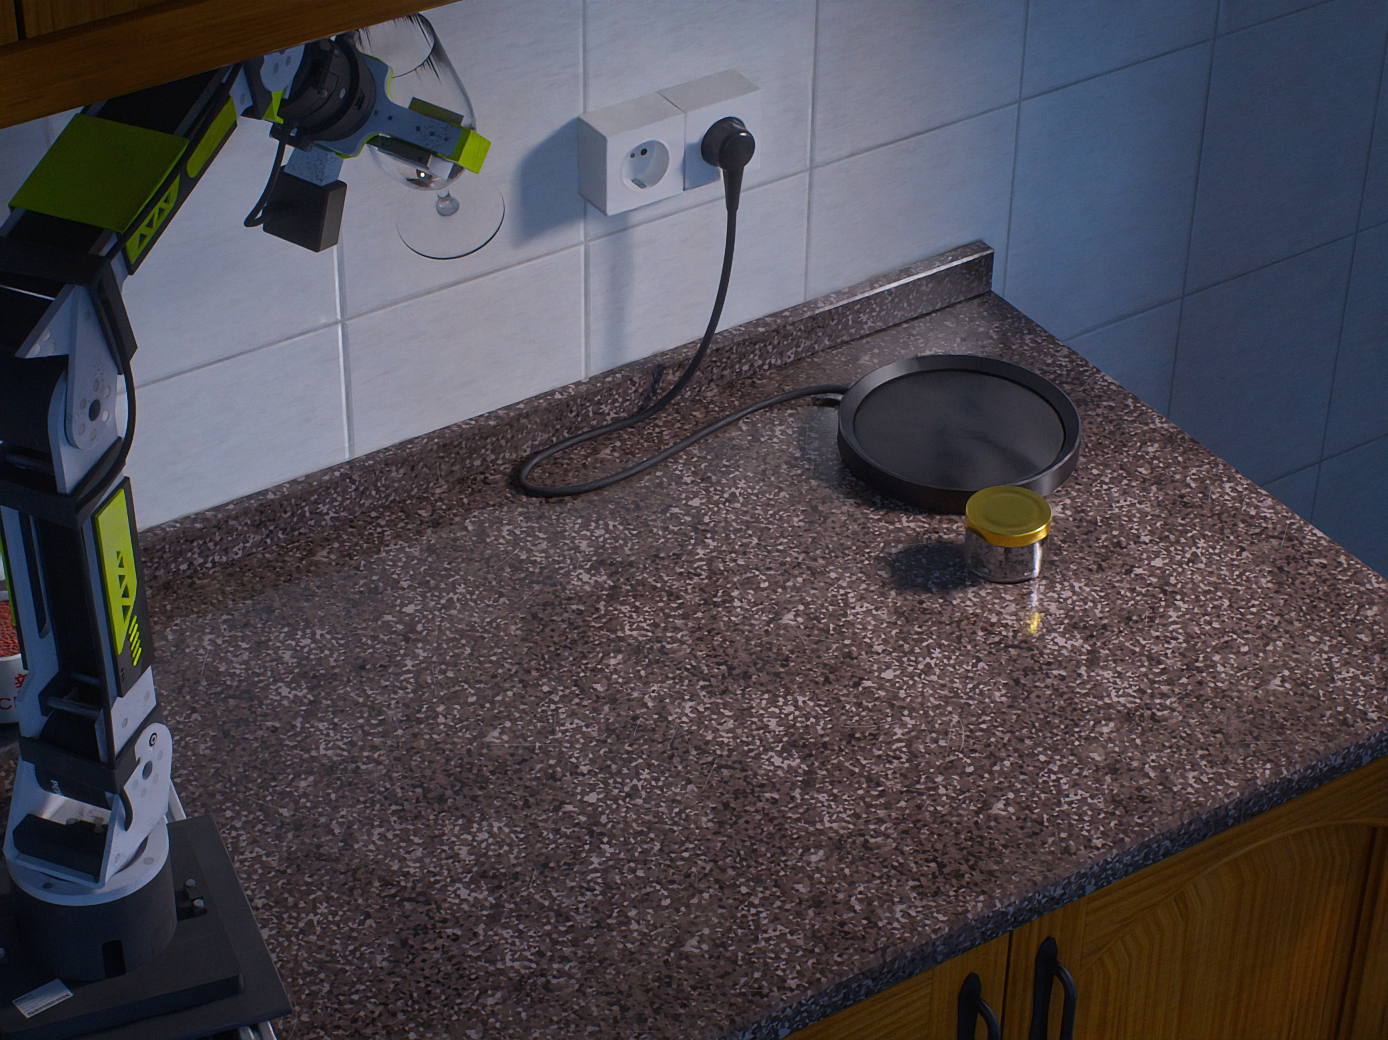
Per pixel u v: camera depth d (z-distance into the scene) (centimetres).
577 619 228.6
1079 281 273.1
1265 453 300.2
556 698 221.6
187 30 170.6
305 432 233.9
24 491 175.1
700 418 248.8
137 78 170.9
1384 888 235.8
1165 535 237.8
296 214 199.9
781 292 253.8
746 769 216.0
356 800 212.9
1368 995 242.7
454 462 240.5
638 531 237.1
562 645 226.3
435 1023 196.7
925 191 257.1
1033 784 215.3
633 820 211.8
